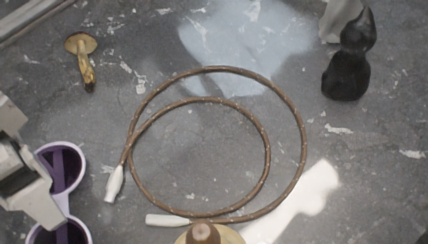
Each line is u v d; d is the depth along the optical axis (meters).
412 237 0.487
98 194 0.514
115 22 0.594
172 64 0.570
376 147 0.524
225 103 0.544
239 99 0.550
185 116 0.544
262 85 0.556
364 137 0.529
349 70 0.499
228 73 0.563
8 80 0.569
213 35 0.583
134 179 0.514
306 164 0.519
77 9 0.603
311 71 0.561
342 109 0.542
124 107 0.551
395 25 0.581
